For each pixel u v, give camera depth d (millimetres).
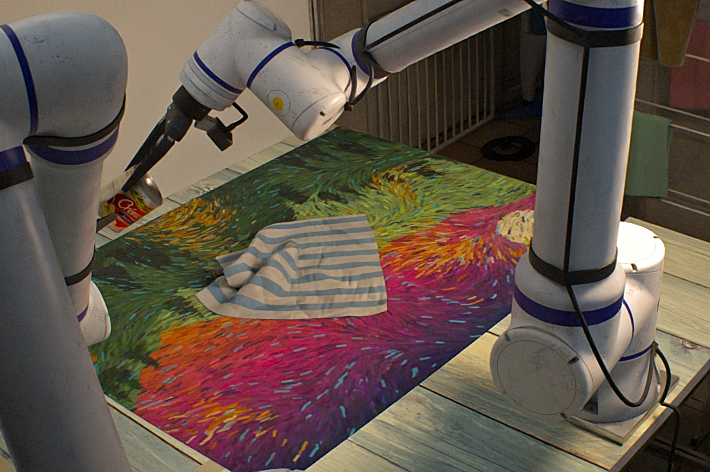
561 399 1468
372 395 1810
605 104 1268
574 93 1270
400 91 4055
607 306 1416
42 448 1004
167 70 2386
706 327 1923
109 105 1067
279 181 2546
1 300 978
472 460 1650
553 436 1687
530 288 1430
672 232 2241
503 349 1489
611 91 1261
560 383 1456
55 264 1027
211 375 1881
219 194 2503
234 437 1728
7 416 1005
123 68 1059
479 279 2117
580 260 1387
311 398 1810
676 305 1995
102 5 2187
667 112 3036
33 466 1011
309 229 2329
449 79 4544
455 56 4526
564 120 1296
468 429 1717
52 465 1007
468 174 2527
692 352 1858
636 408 1680
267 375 1874
